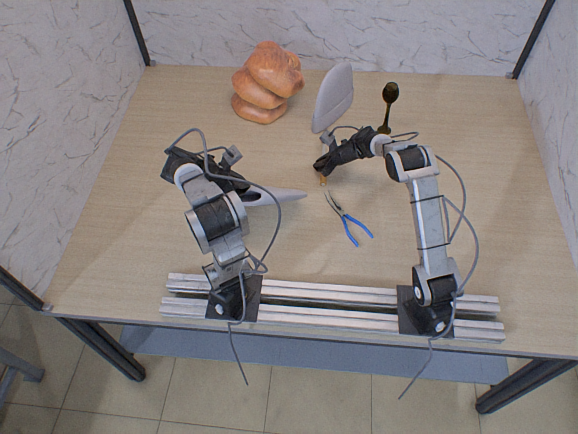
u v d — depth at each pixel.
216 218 0.715
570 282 1.145
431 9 1.444
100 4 1.358
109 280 1.188
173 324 1.126
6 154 0.997
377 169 1.384
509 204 1.292
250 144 1.462
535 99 1.455
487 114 1.510
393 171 0.947
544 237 1.225
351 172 1.380
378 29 1.519
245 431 1.639
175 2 1.509
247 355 1.564
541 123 1.404
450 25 1.483
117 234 1.272
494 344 1.059
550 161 1.334
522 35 1.488
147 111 1.570
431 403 1.676
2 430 1.666
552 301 1.117
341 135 1.473
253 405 1.690
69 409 1.702
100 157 1.415
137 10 1.547
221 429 1.645
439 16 1.461
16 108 1.020
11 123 1.007
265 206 1.314
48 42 1.120
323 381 1.733
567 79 1.267
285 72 1.399
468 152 1.413
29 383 1.762
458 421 1.637
